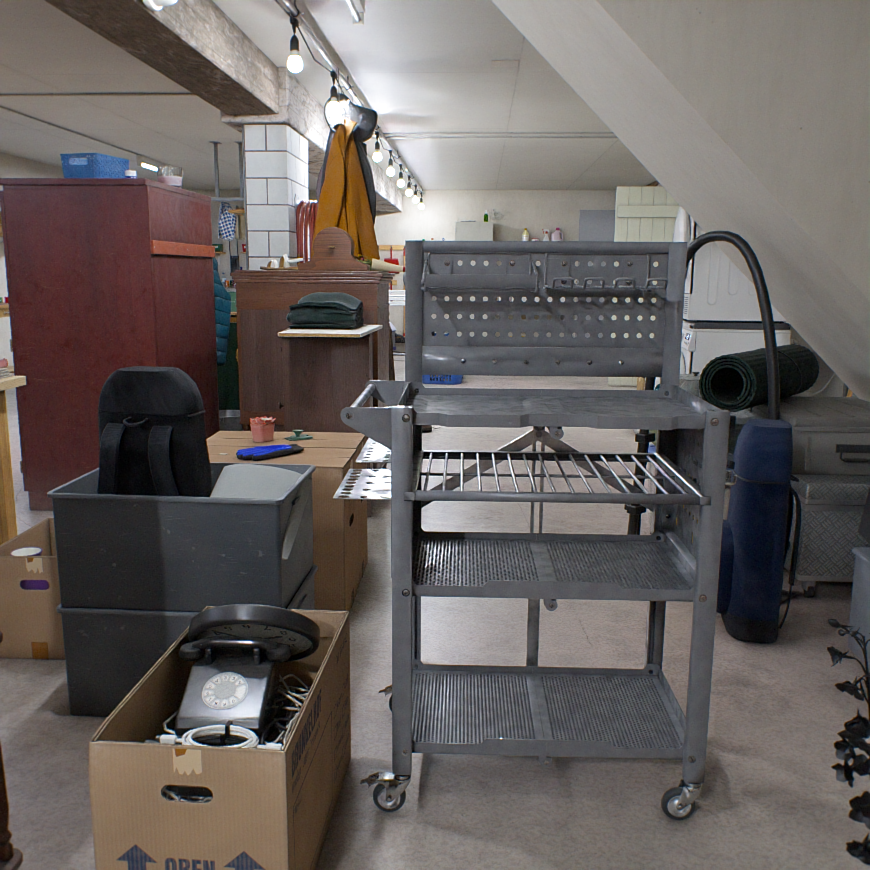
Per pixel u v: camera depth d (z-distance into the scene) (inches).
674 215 335.56
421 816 72.58
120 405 86.46
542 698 81.65
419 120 262.24
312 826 64.24
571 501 67.32
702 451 73.27
